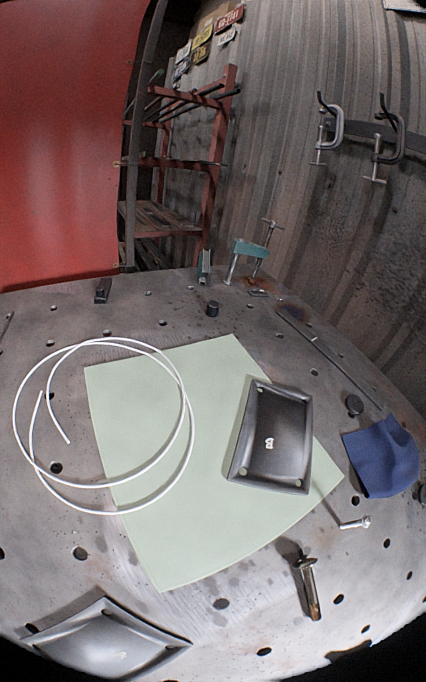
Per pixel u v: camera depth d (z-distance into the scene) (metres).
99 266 0.622
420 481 0.138
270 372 0.326
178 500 0.163
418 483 0.136
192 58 0.836
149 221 1.057
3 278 0.483
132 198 0.532
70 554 0.090
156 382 0.282
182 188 1.427
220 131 0.783
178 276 0.541
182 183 1.410
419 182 0.269
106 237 0.580
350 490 0.164
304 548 0.113
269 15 0.283
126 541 0.119
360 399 0.278
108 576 0.081
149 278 0.514
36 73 0.198
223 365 0.323
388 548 0.073
